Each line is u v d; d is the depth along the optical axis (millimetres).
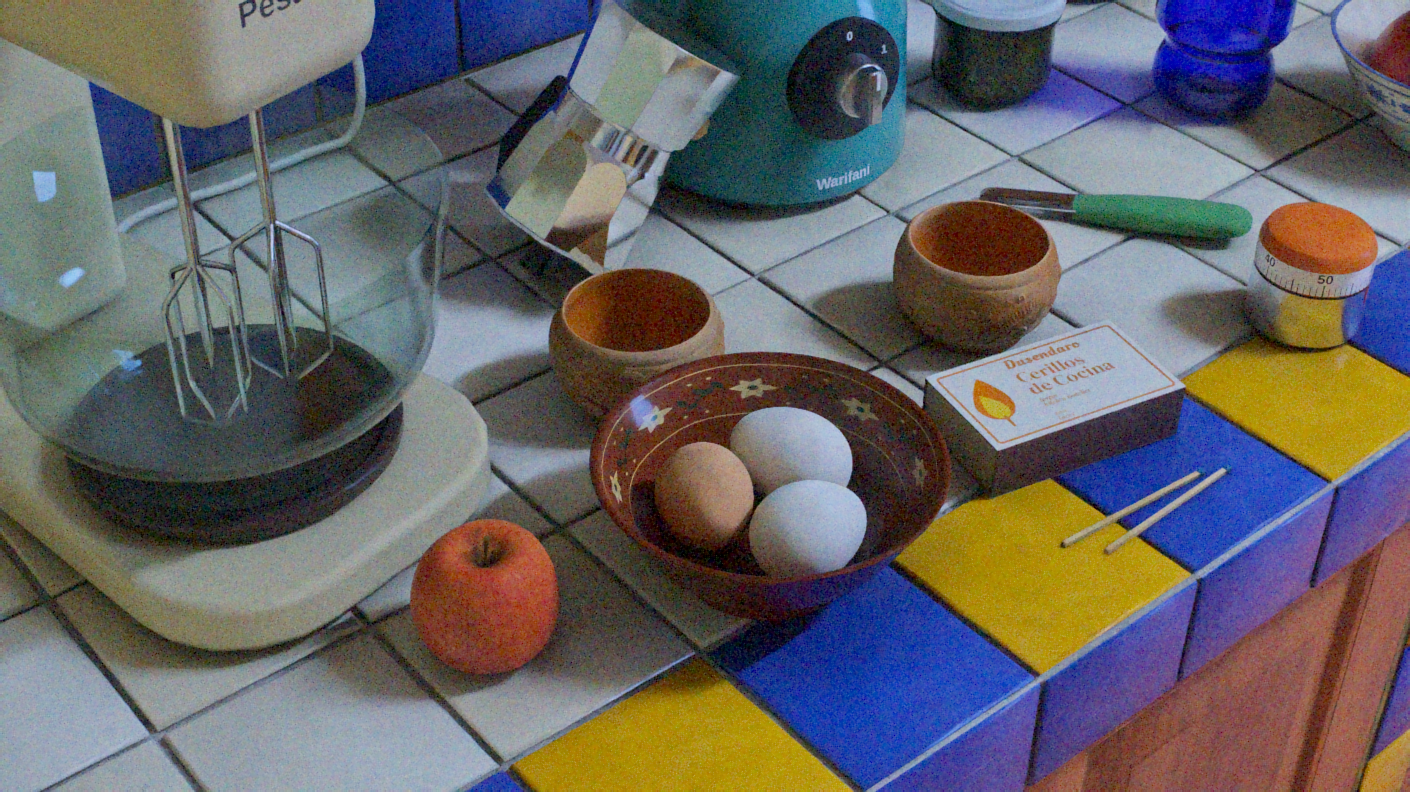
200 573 852
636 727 831
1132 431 974
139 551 863
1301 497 955
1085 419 952
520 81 1276
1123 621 890
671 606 889
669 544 891
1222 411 1010
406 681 851
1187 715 1079
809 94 1096
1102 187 1181
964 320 1014
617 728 830
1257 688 1121
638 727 831
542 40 1310
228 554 862
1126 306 1082
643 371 950
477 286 1089
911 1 1376
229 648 850
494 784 804
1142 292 1093
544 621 836
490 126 1229
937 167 1197
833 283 1096
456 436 930
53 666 853
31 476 902
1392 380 1031
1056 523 937
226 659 859
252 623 841
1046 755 892
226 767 810
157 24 708
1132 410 965
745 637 875
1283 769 1223
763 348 1047
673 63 1018
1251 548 930
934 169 1195
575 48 1313
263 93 745
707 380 934
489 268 1103
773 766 815
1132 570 911
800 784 807
